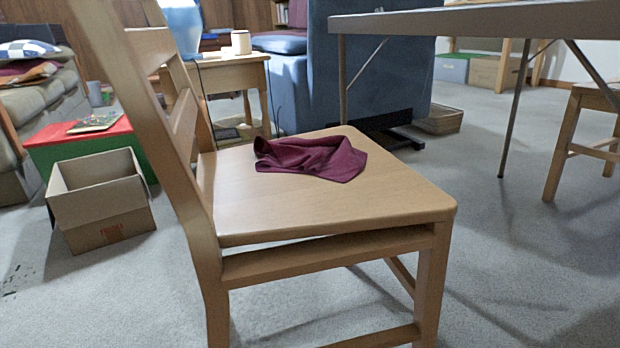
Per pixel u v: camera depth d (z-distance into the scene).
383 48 1.531
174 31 1.292
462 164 1.653
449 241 0.505
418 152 1.828
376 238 0.486
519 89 1.321
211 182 0.601
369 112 1.710
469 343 0.771
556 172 1.239
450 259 1.033
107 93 3.826
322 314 0.873
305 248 0.475
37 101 1.863
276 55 1.671
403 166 0.611
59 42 3.647
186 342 0.821
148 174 1.630
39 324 0.902
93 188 1.120
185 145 0.436
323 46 1.409
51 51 2.545
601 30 0.370
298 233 0.459
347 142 0.662
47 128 1.626
